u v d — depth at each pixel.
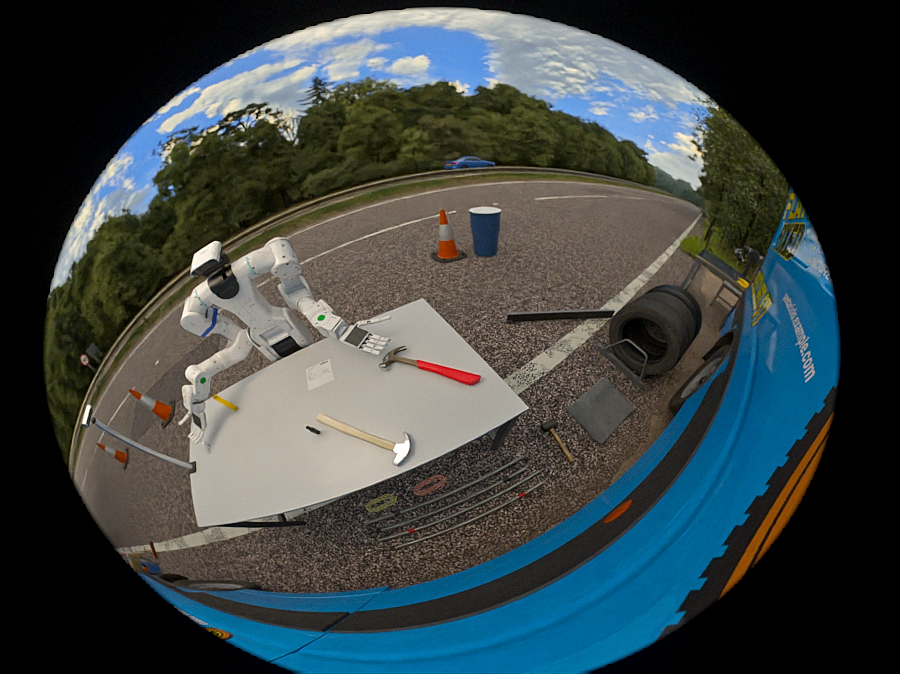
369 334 0.764
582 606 0.111
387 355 0.789
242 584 0.413
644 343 1.528
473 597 0.275
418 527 0.949
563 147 20.418
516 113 15.134
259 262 0.566
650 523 0.238
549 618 0.113
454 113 16.915
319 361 0.846
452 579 0.450
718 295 1.607
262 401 0.739
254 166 9.795
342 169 12.482
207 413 0.715
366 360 0.819
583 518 0.509
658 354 1.284
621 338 1.400
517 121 15.636
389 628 0.164
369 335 0.763
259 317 0.714
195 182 6.682
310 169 13.028
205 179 7.117
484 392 0.677
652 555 0.141
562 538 0.448
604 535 0.312
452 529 0.926
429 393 0.698
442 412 0.649
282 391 0.763
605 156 24.881
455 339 0.837
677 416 0.717
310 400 0.724
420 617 0.213
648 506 0.299
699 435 0.378
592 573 0.197
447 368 0.721
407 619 0.207
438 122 12.753
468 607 0.229
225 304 0.581
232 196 10.333
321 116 10.313
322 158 13.567
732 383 0.395
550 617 0.115
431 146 15.056
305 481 0.525
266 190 12.954
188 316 0.494
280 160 11.312
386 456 0.573
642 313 1.116
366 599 0.369
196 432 0.550
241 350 0.731
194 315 0.509
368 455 0.578
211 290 0.509
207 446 0.597
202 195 8.151
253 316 0.694
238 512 0.423
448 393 0.690
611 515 0.384
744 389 0.290
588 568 0.222
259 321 0.727
